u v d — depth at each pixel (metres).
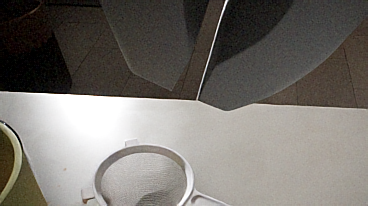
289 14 0.087
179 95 1.892
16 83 1.640
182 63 0.112
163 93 1.900
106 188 0.260
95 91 1.900
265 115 0.347
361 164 0.306
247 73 0.110
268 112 0.350
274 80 0.110
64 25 2.373
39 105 0.349
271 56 0.101
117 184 0.270
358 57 2.185
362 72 2.076
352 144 0.322
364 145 0.322
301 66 0.102
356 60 2.162
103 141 0.318
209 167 0.300
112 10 0.098
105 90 1.908
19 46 1.543
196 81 1.980
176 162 0.279
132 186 0.284
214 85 0.120
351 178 0.295
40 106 0.348
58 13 2.486
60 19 2.428
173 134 0.326
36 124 0.331
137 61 0.117
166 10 0.093
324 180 0.293
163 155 0.281
